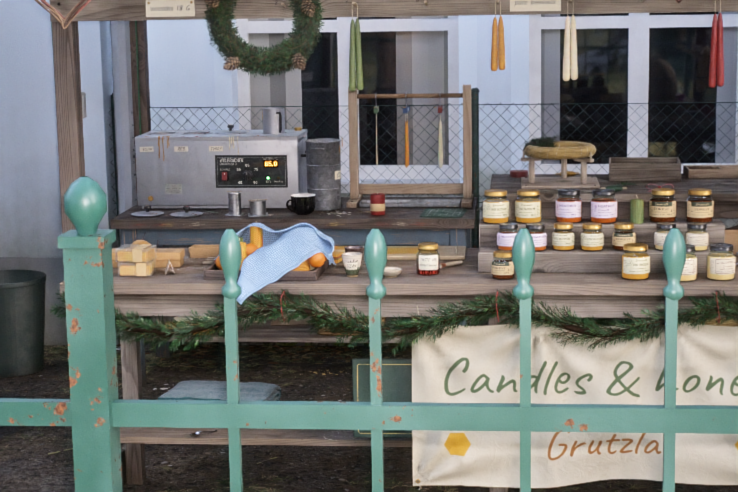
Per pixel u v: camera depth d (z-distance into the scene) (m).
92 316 1.979
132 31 6.903
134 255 4.663
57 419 2.024
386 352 7.051
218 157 6.557
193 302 4.604
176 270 4.769
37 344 6.765
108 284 1.997
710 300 4.413
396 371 4.556
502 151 7.058
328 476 5.292
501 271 4.519
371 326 1.964
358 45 4.608
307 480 5.254
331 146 6.476
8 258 7.253
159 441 4.743
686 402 4.439
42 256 7.241
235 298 1.977
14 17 7.064
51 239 7.223
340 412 1.985
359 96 6.621
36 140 7.151
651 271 4.591
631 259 4.476
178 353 7.100
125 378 5.179
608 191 4.701
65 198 1.963
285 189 6.556
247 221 6.319
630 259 4.478
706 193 4.675
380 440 1.988
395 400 4.571
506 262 4.518
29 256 7.247
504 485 4.539
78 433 2.007
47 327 7.293
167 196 6.611
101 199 1.966
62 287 4.593
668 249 1.907
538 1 4.570
